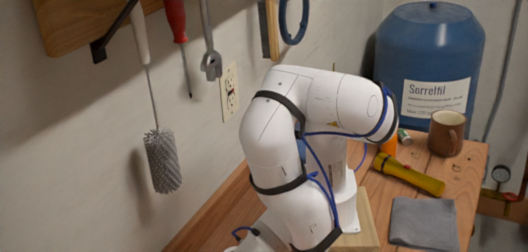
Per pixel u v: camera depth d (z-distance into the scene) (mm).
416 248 1036
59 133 686
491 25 2058
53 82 662
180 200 990
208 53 898
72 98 696
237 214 1146
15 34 601
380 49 1916
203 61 894
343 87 738
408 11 1898
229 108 1094
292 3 1313
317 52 1552
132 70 796
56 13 625
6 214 634
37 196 673
